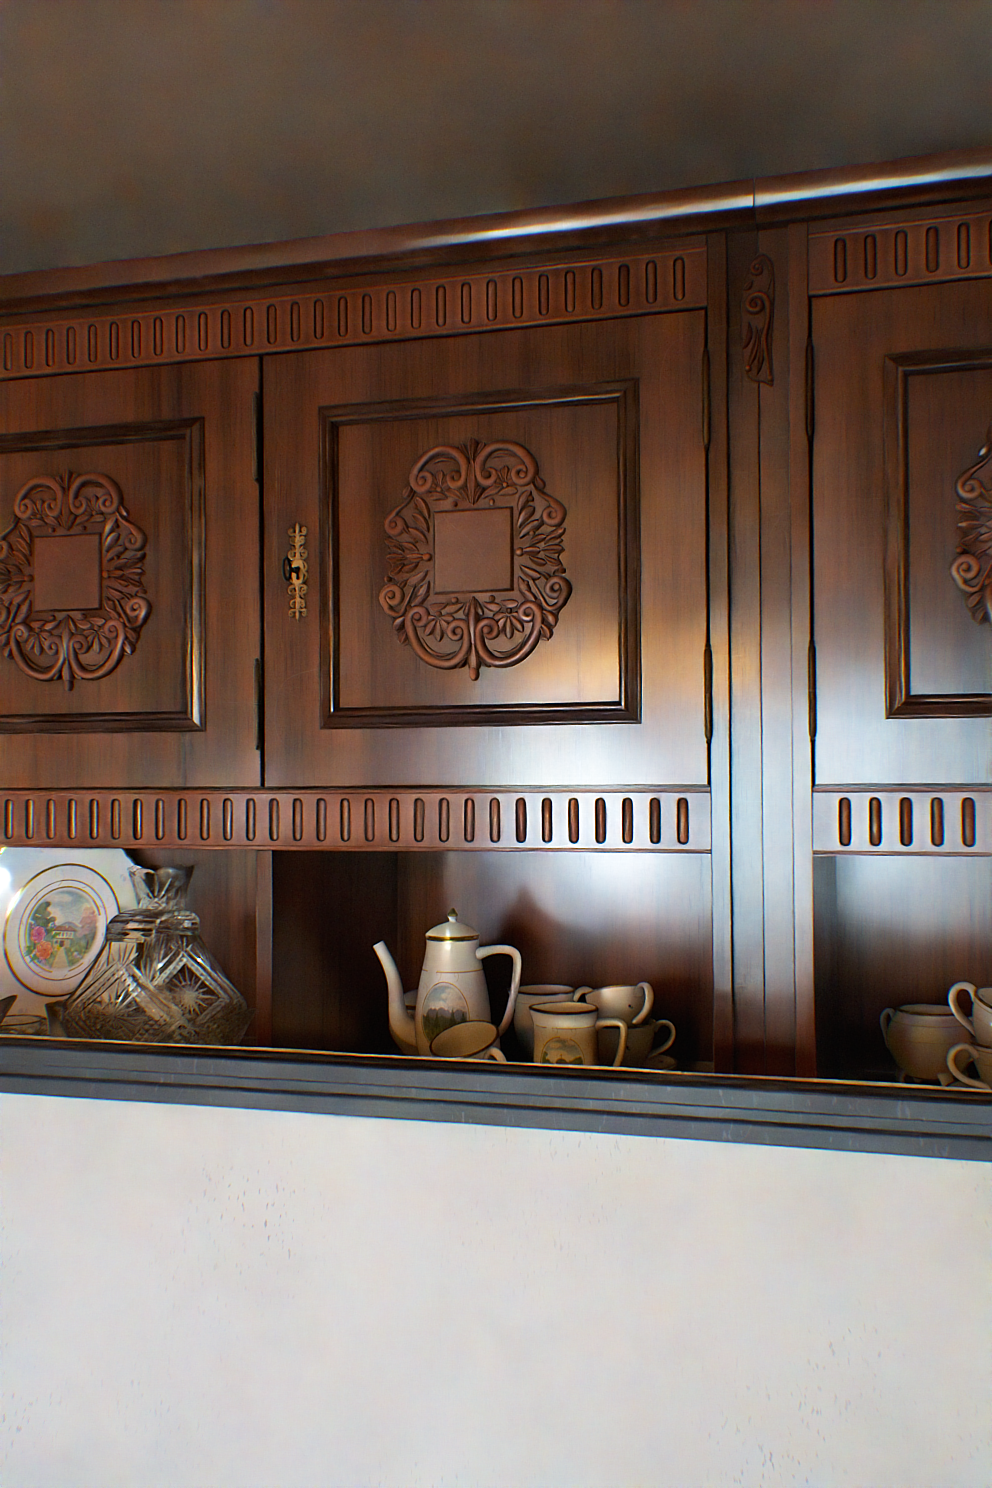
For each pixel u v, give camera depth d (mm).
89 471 1465
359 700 1372
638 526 1290
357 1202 1137
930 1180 1012
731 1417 1046
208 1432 1169
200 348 1432
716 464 1272
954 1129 970
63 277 1453
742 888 1269
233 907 1801
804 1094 991
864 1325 1024
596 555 1304
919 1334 1014
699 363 1279
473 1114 1062
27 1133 1232
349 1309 1139
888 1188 1021
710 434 1275
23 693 1484
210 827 1417
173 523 1435
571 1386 1082
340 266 1370
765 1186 1043
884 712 1225
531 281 1327
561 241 1307
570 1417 1082
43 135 1394
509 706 1319
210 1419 1169
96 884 1849
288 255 1378
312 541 1389
